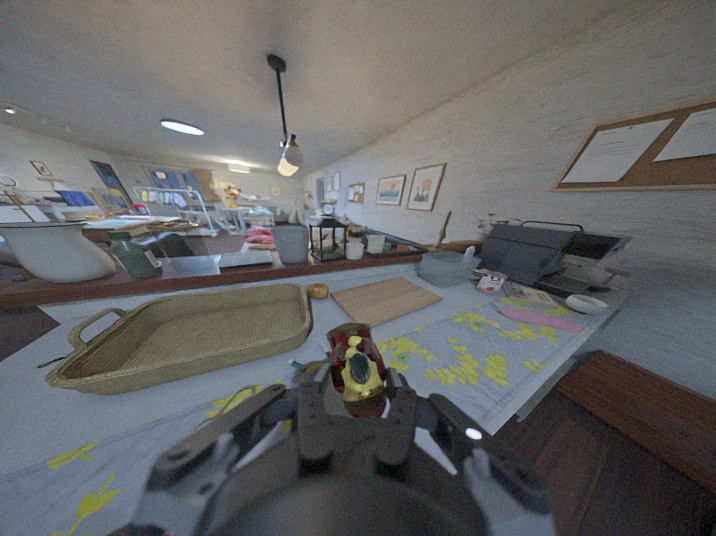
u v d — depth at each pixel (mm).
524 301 652
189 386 284
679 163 700
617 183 831
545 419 916
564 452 792
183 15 925
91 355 270
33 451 204
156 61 1274
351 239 1393
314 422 74
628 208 823
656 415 801
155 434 225
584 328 518
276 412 98
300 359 347
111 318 416
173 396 269
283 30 965
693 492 701
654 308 811
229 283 530
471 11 805
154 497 53
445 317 520
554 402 1005
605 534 591
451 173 1559
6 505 168
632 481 718
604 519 621
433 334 444
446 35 924
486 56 1029
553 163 1007
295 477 55
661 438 790
